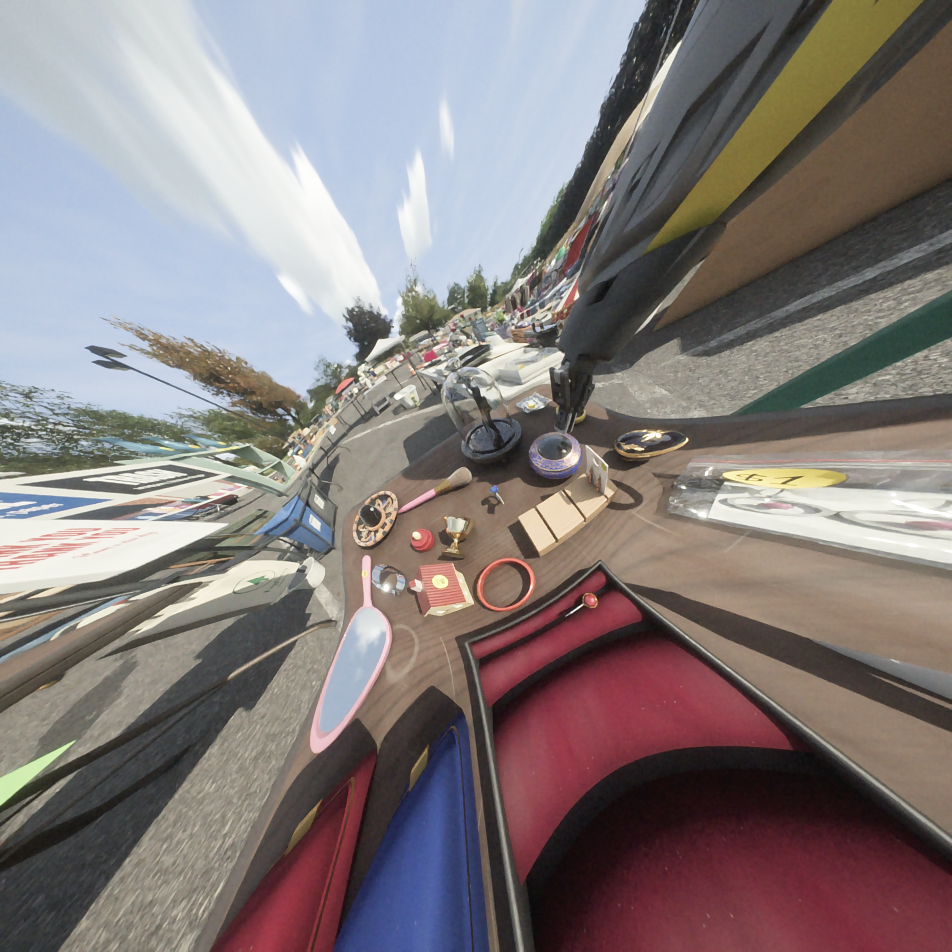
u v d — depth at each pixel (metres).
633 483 0.218
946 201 1.274
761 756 0.122
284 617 1.384
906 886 0.107
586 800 0.126
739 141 0.125
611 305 0.148
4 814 1.418
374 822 0.164
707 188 0.130
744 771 0.121
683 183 0.130
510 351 0.722
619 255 0.147
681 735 0.117
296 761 0.210
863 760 0.125
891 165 1.362
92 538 1.037
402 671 0.196
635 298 0.145
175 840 0.908
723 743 0.117
